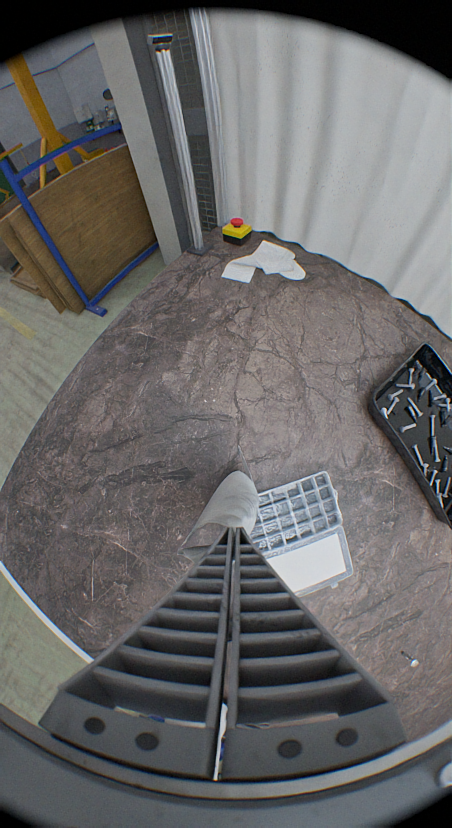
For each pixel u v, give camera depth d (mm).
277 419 496
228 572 88
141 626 58
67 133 1747
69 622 425
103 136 2126
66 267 1077
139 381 543
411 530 411
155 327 576
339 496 449
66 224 875
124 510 480
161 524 468
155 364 550
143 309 595
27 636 1019
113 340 580
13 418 1382
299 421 491
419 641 330
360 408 485
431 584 369
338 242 529
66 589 447
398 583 386
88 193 811
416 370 476
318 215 469
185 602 74
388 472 447
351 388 497
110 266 1413
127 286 1538
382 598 383
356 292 559
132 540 465
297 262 598
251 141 330
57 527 482
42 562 465
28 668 944
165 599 72
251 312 562
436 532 399
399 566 396
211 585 83
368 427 474
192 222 529
